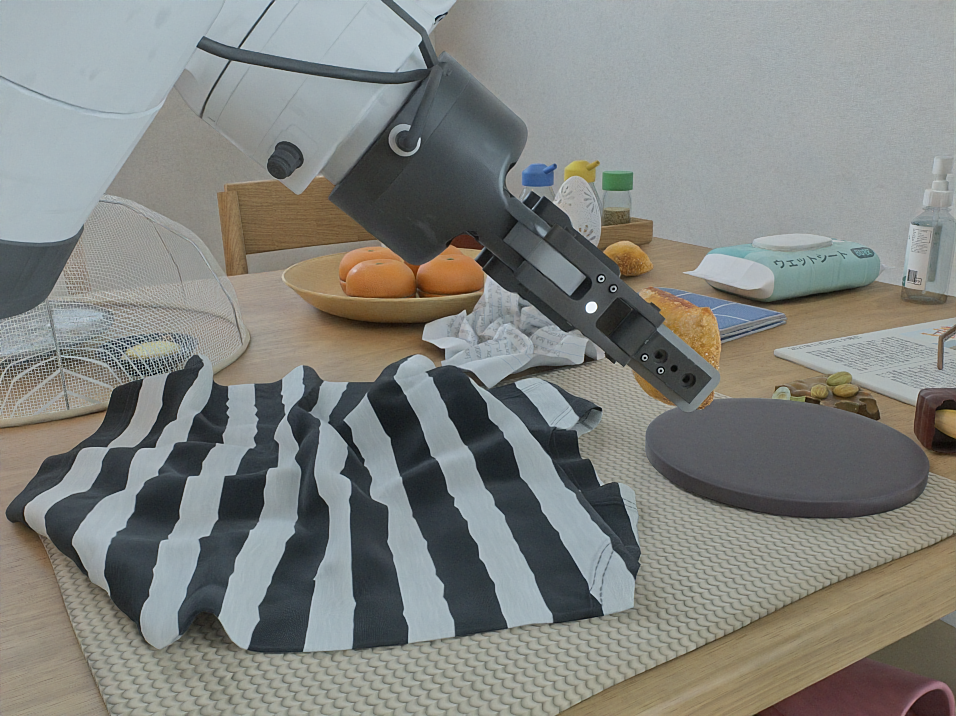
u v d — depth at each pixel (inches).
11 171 10.01
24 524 17.88
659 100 60.12
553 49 68.61
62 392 23.27
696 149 58.07
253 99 12.65
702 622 14.24
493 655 13.47
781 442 20.17
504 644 13.73
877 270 35.72
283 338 30.33
